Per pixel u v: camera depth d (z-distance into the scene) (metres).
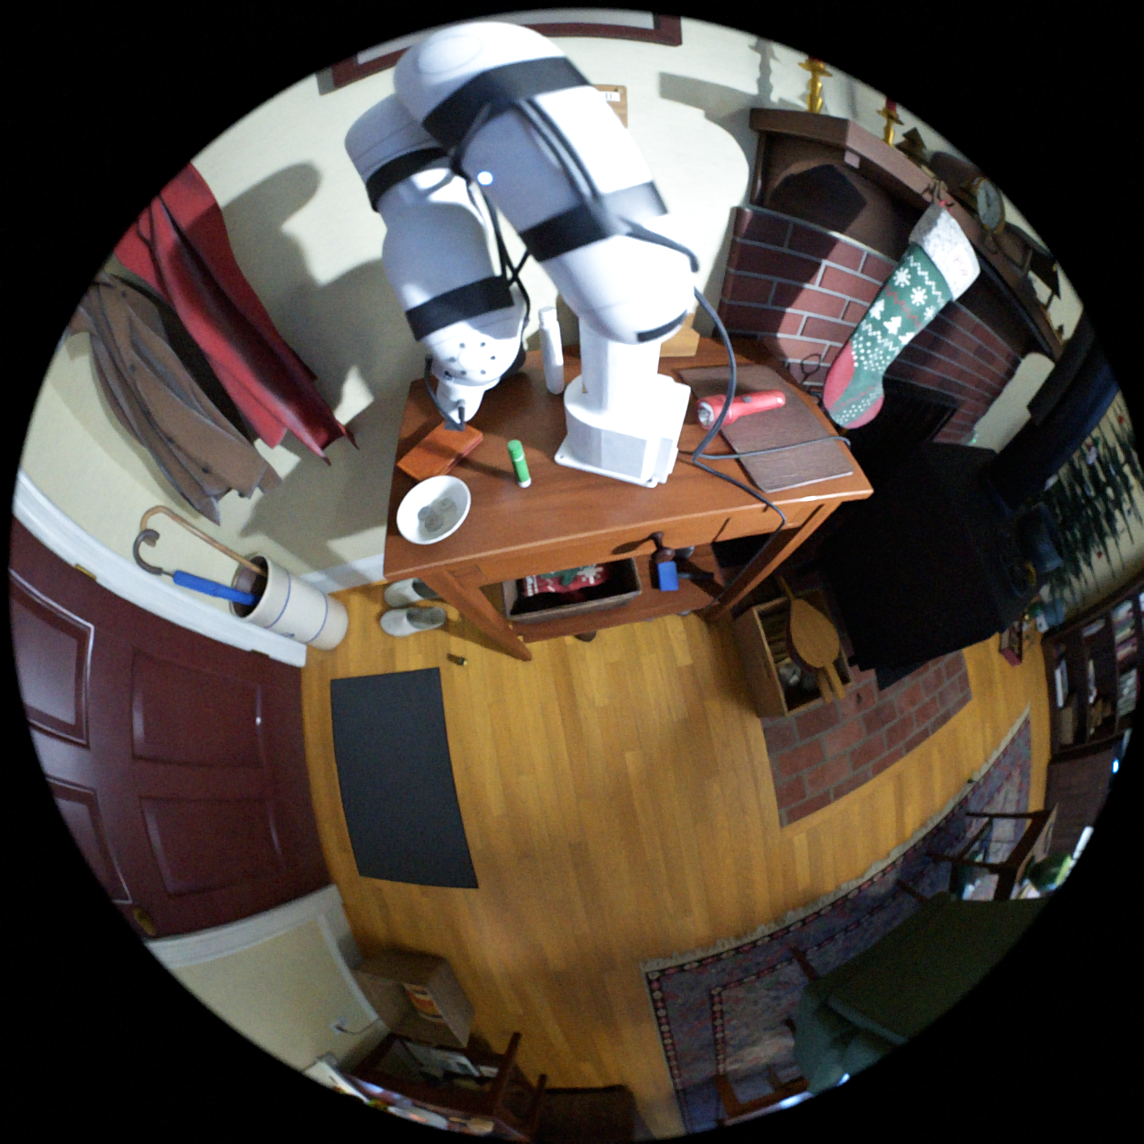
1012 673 0.870
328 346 0.426
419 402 0.500
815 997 0.296
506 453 0.439
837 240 0.305
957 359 0.489
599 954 0.701
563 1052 0.419
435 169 0.108
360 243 0.282
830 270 0.373
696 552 1.030
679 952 0.681
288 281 0.277
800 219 0.300
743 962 0.616
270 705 0.886
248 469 0.465
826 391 0.440
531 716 1.057
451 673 1.117
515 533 0.391
